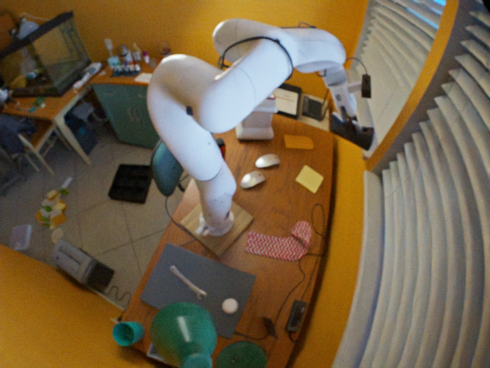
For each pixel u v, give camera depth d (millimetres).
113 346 604
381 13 450
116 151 2085
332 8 678
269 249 733
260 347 572
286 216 791
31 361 253
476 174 120
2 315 325
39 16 1253
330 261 682
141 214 1707
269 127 919
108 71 1466
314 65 394
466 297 89
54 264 1550
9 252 828
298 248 719
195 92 250
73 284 1182
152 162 830
